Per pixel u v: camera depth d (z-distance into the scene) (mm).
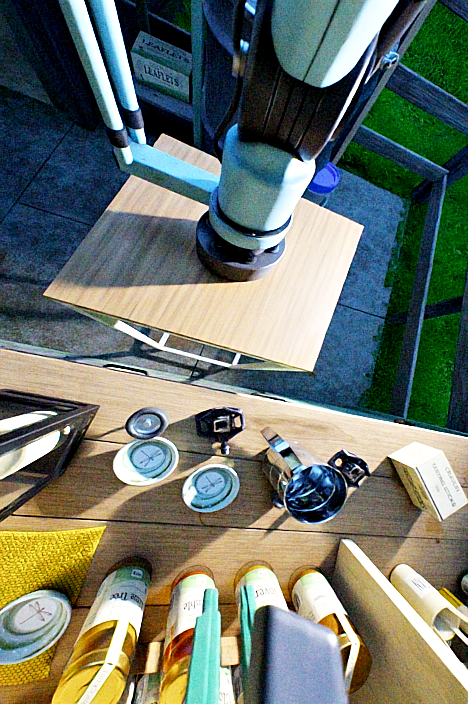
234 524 318
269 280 351
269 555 324
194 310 313
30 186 1089
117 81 184
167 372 1125
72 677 175
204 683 91
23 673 239
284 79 120
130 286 296
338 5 84
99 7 146
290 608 321
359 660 239
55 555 262
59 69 957
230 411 322
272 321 342
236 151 171
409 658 228
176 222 326
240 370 1222
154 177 247
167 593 286
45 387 285
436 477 358
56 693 172
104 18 151
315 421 373
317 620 264
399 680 229
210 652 104
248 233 238
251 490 331
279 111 134
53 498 271
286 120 138
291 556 332
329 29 91
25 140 1113
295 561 332
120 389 306
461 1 885
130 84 188
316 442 368
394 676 233
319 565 340
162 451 301
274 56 113
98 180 1176
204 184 248
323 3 84
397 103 1883
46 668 246
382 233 1646
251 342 328
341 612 270
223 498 306
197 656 102
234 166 175
